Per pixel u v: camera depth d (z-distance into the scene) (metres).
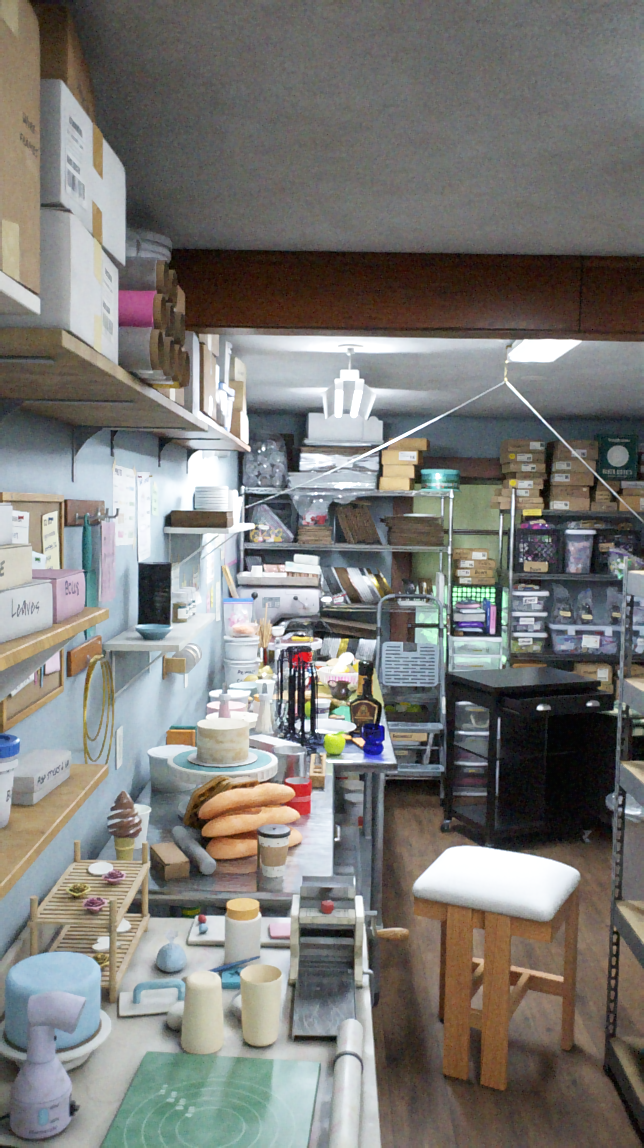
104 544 2.687
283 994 1.951
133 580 3.085
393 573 6.751
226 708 3.411
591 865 5.212
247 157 1.788
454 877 3.241
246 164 1.825
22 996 1.641
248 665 4.920
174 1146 1.467
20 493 1.912
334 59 1.390
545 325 2.457
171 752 3.204
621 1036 3.515
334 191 1.971
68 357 1.239
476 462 6.691
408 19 1.273
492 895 3.153
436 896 3.218
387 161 1.795
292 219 2.169
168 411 1.935
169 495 3.722
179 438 3.469
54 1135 1.503
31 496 1.981
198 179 1.914
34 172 1.086
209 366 2.766
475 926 3.210
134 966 2.057
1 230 0.994
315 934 2.091
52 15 1.171
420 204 2.044
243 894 2.350
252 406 6.262
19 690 1.931
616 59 1.374
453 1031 3.230
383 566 6.767
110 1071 1.675
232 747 2.863
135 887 2.073
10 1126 1.512
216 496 3.944
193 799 2.664
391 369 4.478
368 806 4.650
